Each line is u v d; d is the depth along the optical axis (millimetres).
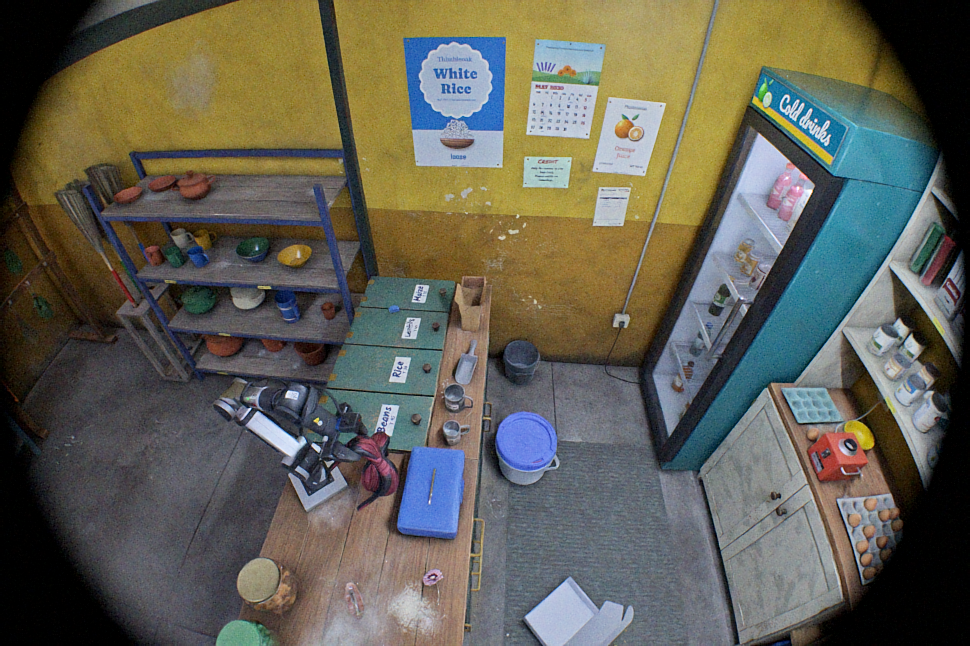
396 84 1703
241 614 999
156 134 1902
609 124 1745
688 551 1927
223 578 1798
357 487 1282
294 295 2259
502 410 2529
